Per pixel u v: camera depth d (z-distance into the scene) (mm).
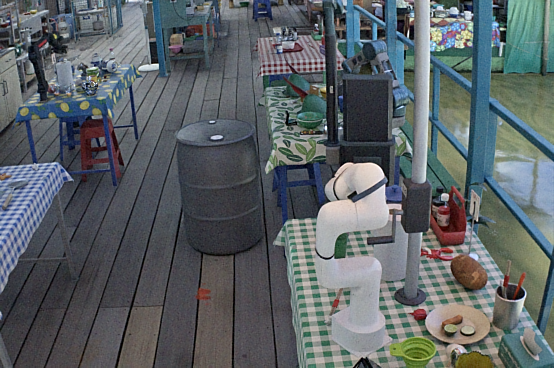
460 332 1680
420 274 2003
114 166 4668
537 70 9418
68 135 5508
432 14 9151
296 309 1944
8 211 2648
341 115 3655
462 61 9397
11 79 6454
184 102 6826
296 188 4496
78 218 4228
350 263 1576
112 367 2722
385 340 1687
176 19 7972
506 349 1510
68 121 5195
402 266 1962
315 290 1963
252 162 3518
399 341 1684
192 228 3628
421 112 1617
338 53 5351
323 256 1509
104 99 4383
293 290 2057
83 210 4347
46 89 4426
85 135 4709
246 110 6390
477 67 2918
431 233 2257
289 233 2332
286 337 2892
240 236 3602
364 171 1460
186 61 8932
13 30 8396
